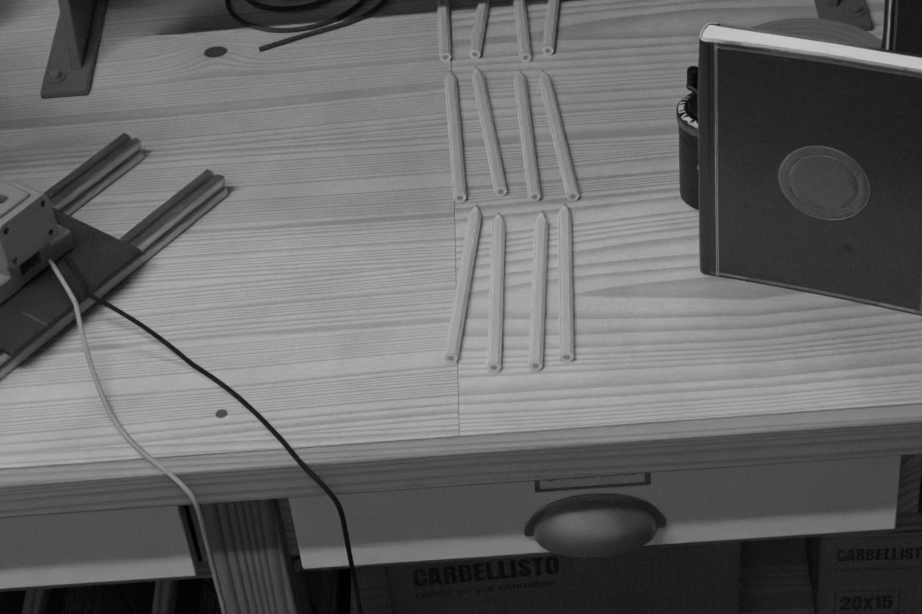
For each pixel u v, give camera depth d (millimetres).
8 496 1398
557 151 1602
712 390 1392
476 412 1398
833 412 1365
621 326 1450
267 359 1460
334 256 1541
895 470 1423
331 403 1419
